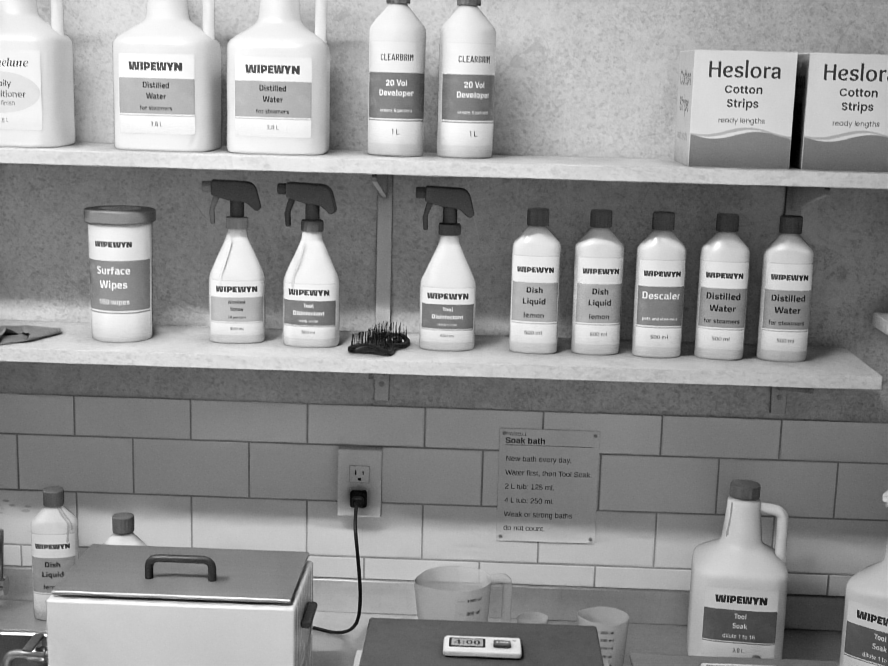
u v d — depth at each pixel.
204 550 2.038
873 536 2.316
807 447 2.289
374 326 2.281
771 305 2.097
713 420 2.285
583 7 2.170
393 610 2.361
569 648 1.919
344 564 2.356
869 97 1.989
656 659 1.938
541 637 1.954
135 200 2.253
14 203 2.260
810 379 2.031
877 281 2.239
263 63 2.002
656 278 2.089
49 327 2.216
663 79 2.187
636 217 2.232
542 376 2.043
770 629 2.143
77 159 2.002
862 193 2.212
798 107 2.053
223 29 2.194
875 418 2.284
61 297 2.289
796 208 2.184
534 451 2.303
